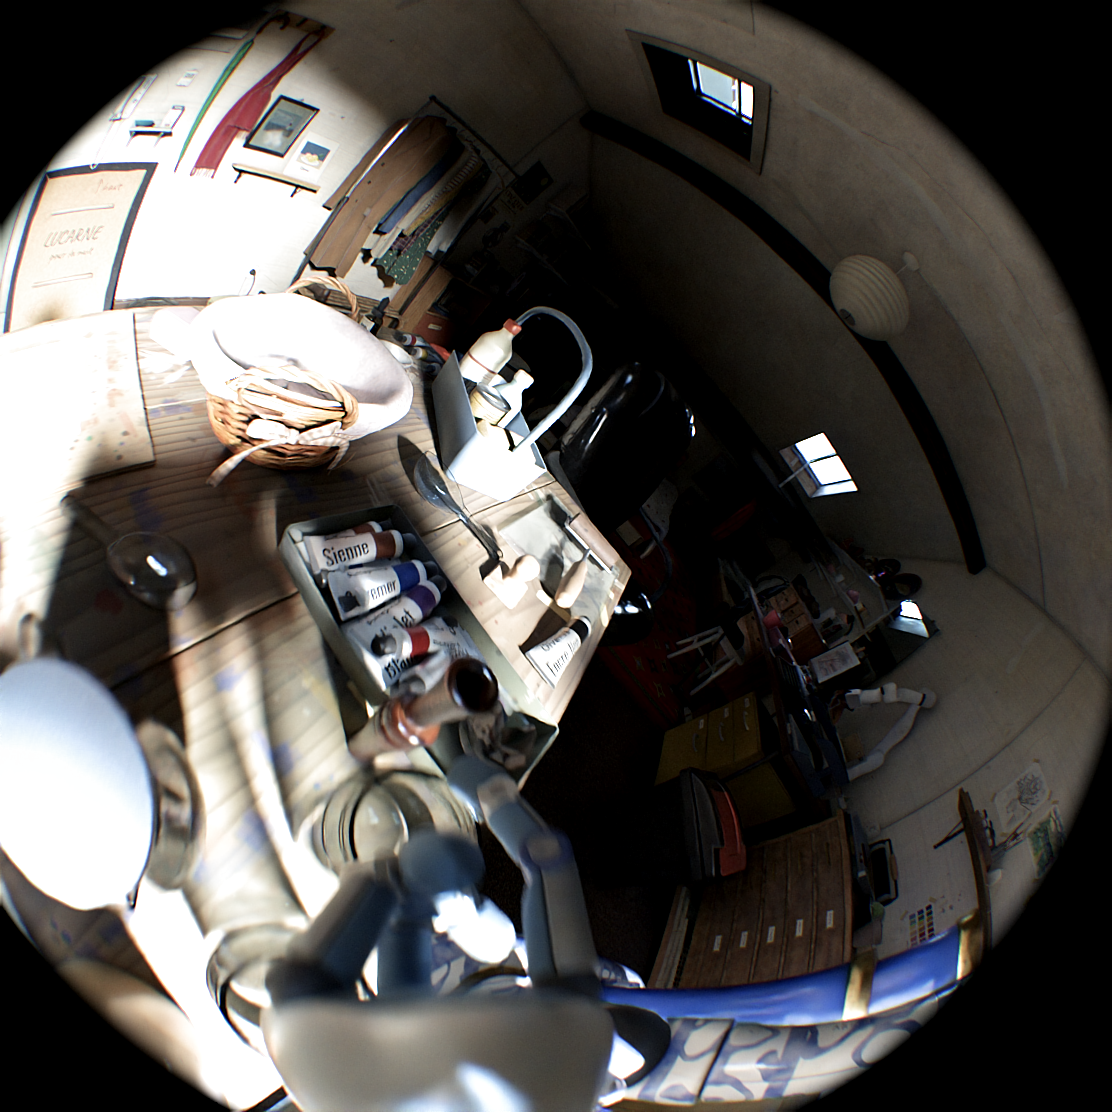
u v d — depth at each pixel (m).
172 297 1.031
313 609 0.259
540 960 0.061
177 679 0.166
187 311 0.266
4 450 0.079
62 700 0.050
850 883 0.564
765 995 0.146
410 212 1.318
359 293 2.060
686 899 1.074
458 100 0.928
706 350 3.009
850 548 2.811
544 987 0.053
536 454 0.555
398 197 1.159
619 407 0.991
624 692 1.891
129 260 0.642
